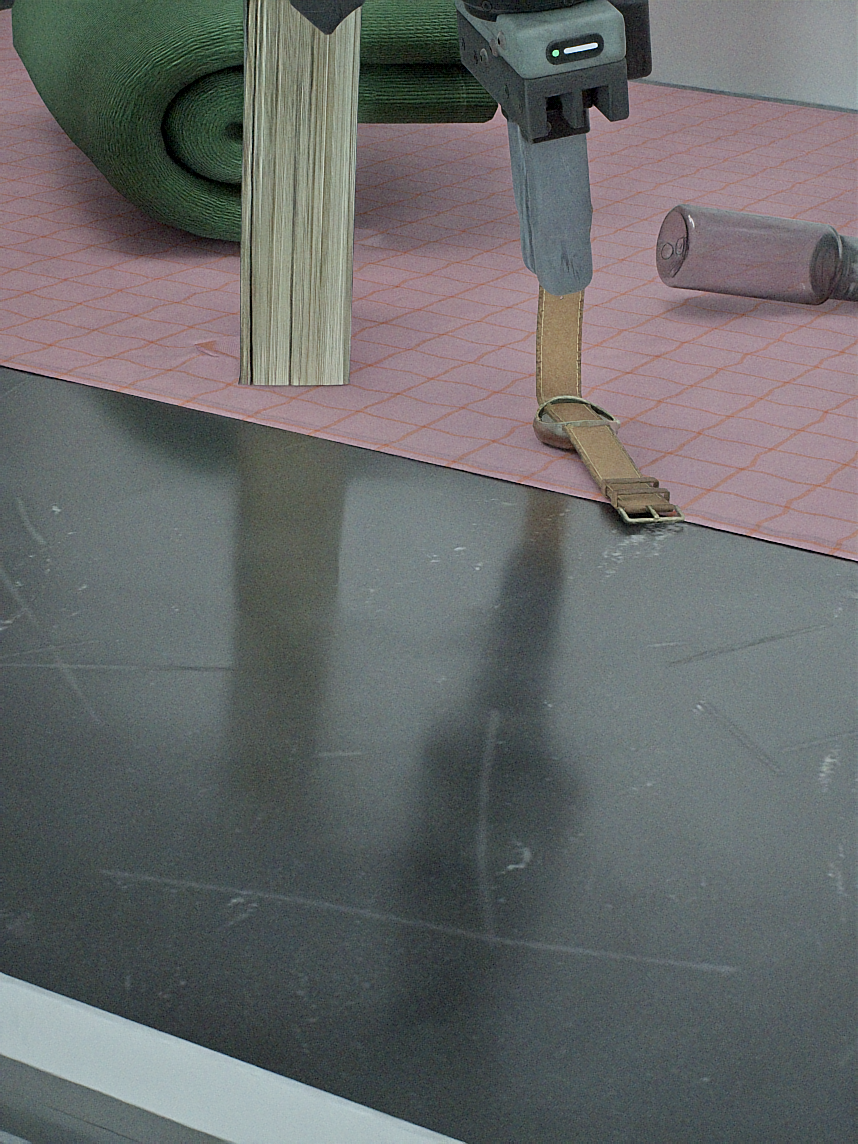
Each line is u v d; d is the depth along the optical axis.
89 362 0.918
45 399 0.875
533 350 0.964
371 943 0.526
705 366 0.955
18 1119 0.543
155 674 0.654
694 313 1.029
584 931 0.536
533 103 0.783
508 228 1.158
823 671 0.679
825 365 0.965
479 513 0.786
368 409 0.881
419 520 0.777
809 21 1.506
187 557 0.736
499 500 0.798
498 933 0.533
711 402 0.910
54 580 0.713
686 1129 0.467
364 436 0.851
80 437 0.837
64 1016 0.502
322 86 0.864
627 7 0.804
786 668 0.679
